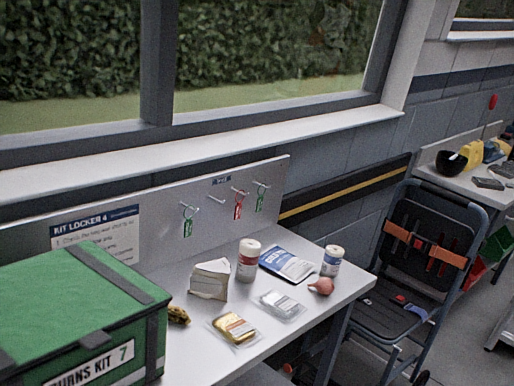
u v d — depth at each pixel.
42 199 0.978
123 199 1.071
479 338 2.824
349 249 2.256
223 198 1.323
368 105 1.950
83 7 5.058
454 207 2.304
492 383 2.524
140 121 1.240
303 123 1.609
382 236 2.146
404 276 2.622
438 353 2.647
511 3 12.044
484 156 2.543
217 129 1.386
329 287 1.276
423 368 2.526
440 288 2.049
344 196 1.899
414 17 1.813
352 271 1.427
